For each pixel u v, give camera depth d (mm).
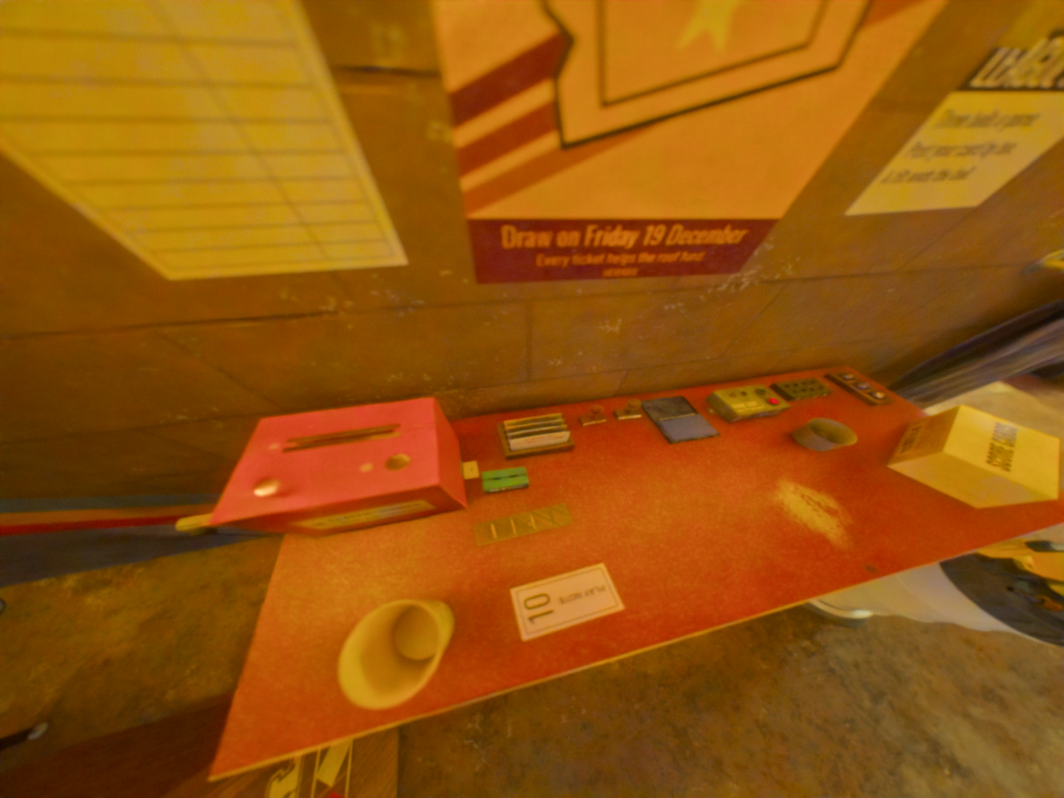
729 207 307
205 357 343
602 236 307
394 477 315
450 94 195
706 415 618
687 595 381
